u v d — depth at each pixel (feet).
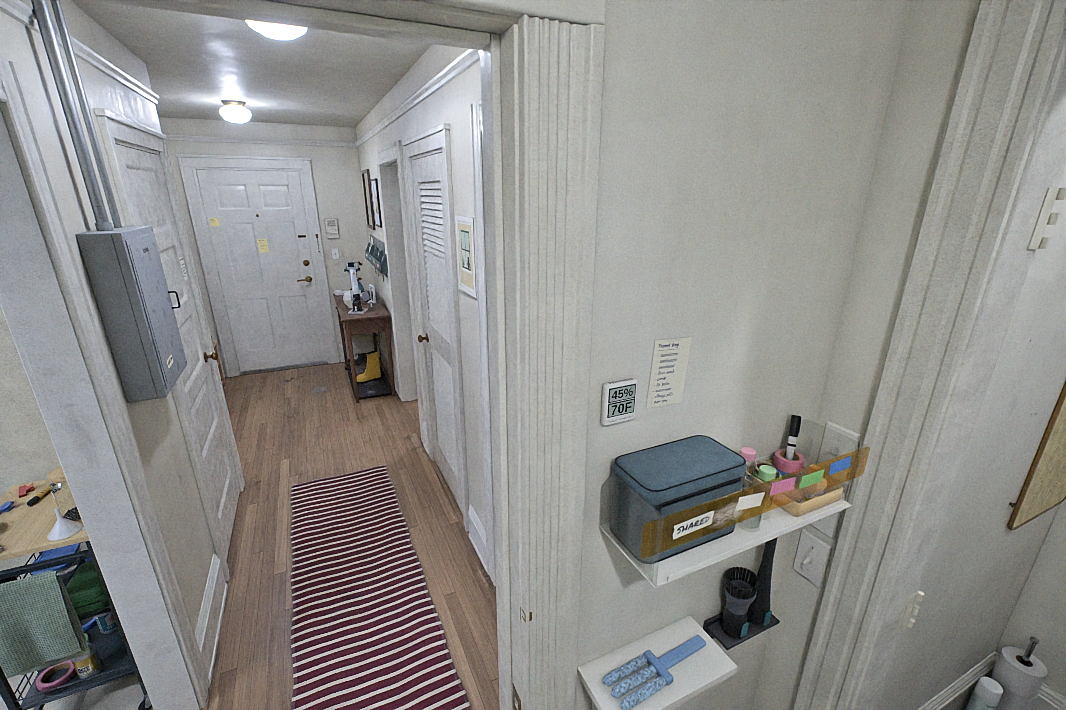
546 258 1.965
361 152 15.229
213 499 7.878
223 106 11.809
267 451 11.609
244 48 7.000
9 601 4.660
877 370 2.876
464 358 7.589
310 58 7.522
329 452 11.569
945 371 2.512
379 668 6.315
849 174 2.671
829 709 3.462
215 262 15.125
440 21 1.670
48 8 4.260
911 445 2.723
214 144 14.223
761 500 2.458
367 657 6.464
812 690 3.573
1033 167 2.177
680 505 2.321
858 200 2.770
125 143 6.295
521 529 2.423
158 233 7.127
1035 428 4.124
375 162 12.947
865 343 2.918
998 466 4.021
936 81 2.422
